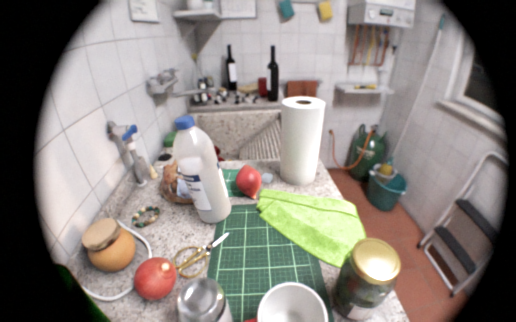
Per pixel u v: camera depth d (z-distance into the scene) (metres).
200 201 0.442
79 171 0.396
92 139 0.442
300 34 1.549
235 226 0.480
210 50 1.543
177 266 0.389
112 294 0.336
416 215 1.610
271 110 1.251
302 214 0.508
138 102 0.667
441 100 1.289
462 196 1.178
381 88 1.682
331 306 0.333
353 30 1.561
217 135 1.282
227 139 1.305
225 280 0.372
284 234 0.458
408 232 1.540
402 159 1.756
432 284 1.175
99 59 0.458
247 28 1.489
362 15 1.285
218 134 1.280
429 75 1.366
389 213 1.719
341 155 2.219
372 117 2.009
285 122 0.529
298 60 1.656
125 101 0.588
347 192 1.957
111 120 0.518
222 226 0.480
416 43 1.437
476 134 1.053
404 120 1.692
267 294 0.269
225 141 1.311
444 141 1.303
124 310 0.315
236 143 1.327
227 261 0.405
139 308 0.322
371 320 0.310
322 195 0.573
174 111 1.017
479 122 1.008
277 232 0.466
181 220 0.498
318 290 0.356
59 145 0.341
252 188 0.541
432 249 1.395
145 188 0.600
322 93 1.828
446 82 1.228
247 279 0.375
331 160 2.241
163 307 0.327
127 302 0.328
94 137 0.450
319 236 0.434
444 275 1.214
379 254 0.274
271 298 0.283
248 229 0.473
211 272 0.385
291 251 0.425
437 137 1.361
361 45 1.631
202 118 1.213
